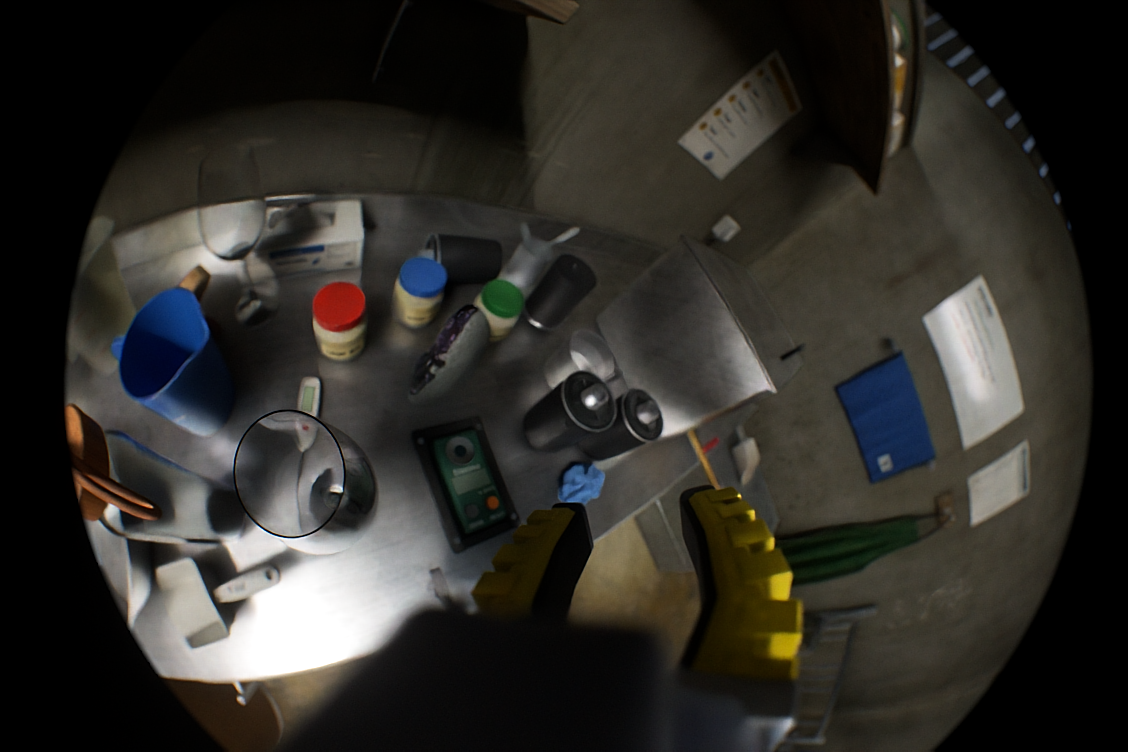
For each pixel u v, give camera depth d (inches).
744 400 16.52
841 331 40.74
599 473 16.11
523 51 9.60
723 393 17.42
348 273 13.73
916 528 27.53
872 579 34.70
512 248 22.97
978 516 16.98
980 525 16.04
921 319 28.38
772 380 15.21
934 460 27.41
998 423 15.71
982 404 19.04
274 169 8.17
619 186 23.08
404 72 8.11
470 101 11.58
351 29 4.24
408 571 9.82
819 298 42.85
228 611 3.48
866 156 15.19
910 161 21.09
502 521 12.92
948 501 23.50
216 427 6.42
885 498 35.15
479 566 11.68
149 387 3.08
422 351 14.86
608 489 17.84
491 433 15.22
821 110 15.95
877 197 29.22
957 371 23.41
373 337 13.43
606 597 48.55
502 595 2.35
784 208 35.11
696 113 16.81
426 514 11.50
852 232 35.09
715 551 2.44
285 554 6.90
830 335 42.47
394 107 9.73
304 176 9.97
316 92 6.21
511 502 13.34
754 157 23.16
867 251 33.88
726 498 3.29
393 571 9.45
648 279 20.14
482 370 16.59
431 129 12.19
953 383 24.23
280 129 6.52
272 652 4.10
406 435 12.56
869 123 10.59
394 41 6.12
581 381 14.08
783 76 12.75
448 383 13.05
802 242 42.84
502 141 15.15
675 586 58.26
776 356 18.48
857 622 31.87
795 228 43.11
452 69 9.21
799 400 48.65
